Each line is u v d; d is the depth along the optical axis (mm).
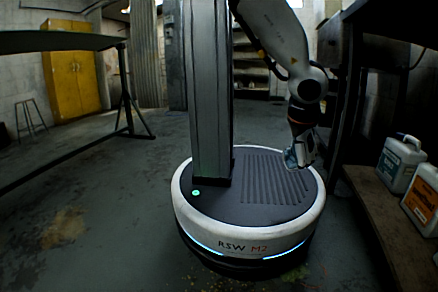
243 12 207
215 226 375
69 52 2384
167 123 2204
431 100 527
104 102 3278
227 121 445
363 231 538
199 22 363
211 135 468
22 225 556
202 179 521
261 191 484
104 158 1295
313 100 246
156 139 1668
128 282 434
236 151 749
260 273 408
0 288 249
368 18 394
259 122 2107
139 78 2811
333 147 968
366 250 455
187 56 401
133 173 1083
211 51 386
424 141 542
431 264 195
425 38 376
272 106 3113
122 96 1609
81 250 518
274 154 706
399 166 468
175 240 612
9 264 351
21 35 501
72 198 810
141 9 2328
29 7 1609
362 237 513
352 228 568
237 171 597
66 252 494
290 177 539
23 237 495
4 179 904
